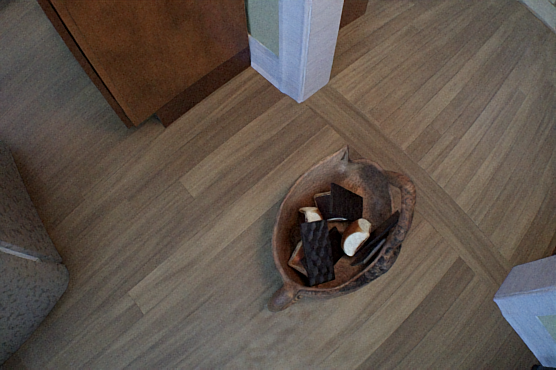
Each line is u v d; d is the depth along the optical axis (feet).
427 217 3.128
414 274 2.950
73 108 3.704
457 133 3.429
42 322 2.849
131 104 2.880
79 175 3.394
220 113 3.574
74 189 3.341
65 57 4.028
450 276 2.920
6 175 2.894
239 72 3.725
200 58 3.085
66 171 3.417
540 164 3.274
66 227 3.199
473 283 2.879
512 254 2.944
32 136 3.607
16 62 4.113
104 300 2.943
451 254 2.992
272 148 3.417
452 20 4.058
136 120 3.094
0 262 1.925
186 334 2.837
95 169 3.410
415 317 2.812
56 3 1.609
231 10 2.841
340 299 2.909
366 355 2.722
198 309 2.914
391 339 2.758
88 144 3.519
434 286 2.899
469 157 3.328
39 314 2.625
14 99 3.847
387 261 2.605
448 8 4.152
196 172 3.356
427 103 3.563
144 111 3.085
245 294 2.953
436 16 4.076
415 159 3.336
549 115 3.512
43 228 3.022
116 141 3.513
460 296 2.846
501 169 3.269
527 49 3.920
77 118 3.649
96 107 3.685
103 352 2.766
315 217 2.759
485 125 3.460
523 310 2.389
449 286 2.888
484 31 4.006
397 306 2.859
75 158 3.467
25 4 4.688
